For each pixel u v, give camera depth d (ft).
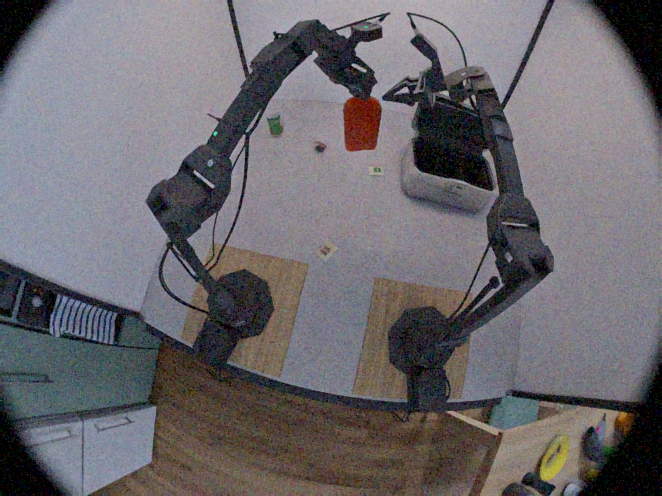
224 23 1.936
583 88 0.704
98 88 0.877
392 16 1.776
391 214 2.397
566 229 1.264
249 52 2.637
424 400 1.405
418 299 1.960
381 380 1.664
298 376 1.736
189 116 2.212
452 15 1.448
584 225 1.008
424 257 2.169
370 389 1.634
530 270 0.591
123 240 1.682
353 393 1.627
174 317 1.963
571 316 1.011
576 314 0.955
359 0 1.659
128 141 1.461
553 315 1.259
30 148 0.479
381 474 2.601
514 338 1.692
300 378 1.728
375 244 2.252
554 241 1.440
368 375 1.692
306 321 1.953
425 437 2.915
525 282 0.639
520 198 0.741
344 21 2.010
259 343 1.842
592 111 0.693
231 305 1.502
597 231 0.840
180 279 2.146
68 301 1.434
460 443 2.694
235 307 1.576
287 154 2.846
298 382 1.712
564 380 0.816
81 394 1.397
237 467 2.695
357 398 1.636
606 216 0.732
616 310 0.526
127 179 1.592
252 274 2.096
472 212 2.386
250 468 2.710
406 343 1.683
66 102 0.641
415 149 2.355
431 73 0.976
